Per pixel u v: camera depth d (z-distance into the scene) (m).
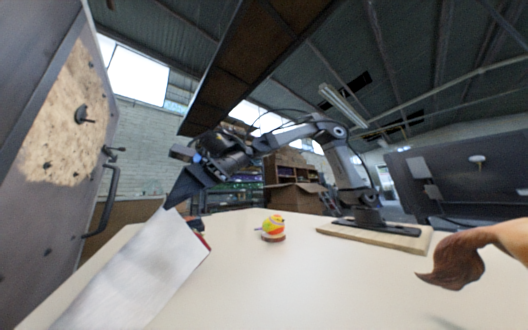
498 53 4.123
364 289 0.166
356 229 0.364
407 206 1.395
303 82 4.182
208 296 0.166
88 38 0.444
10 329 0.347
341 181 0.407
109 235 1.292
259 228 0.365
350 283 0.178
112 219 1.332
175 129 2.714
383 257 0.239
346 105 4.018
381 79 4.518
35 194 0.347
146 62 2.755
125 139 2.184
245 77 1.125
